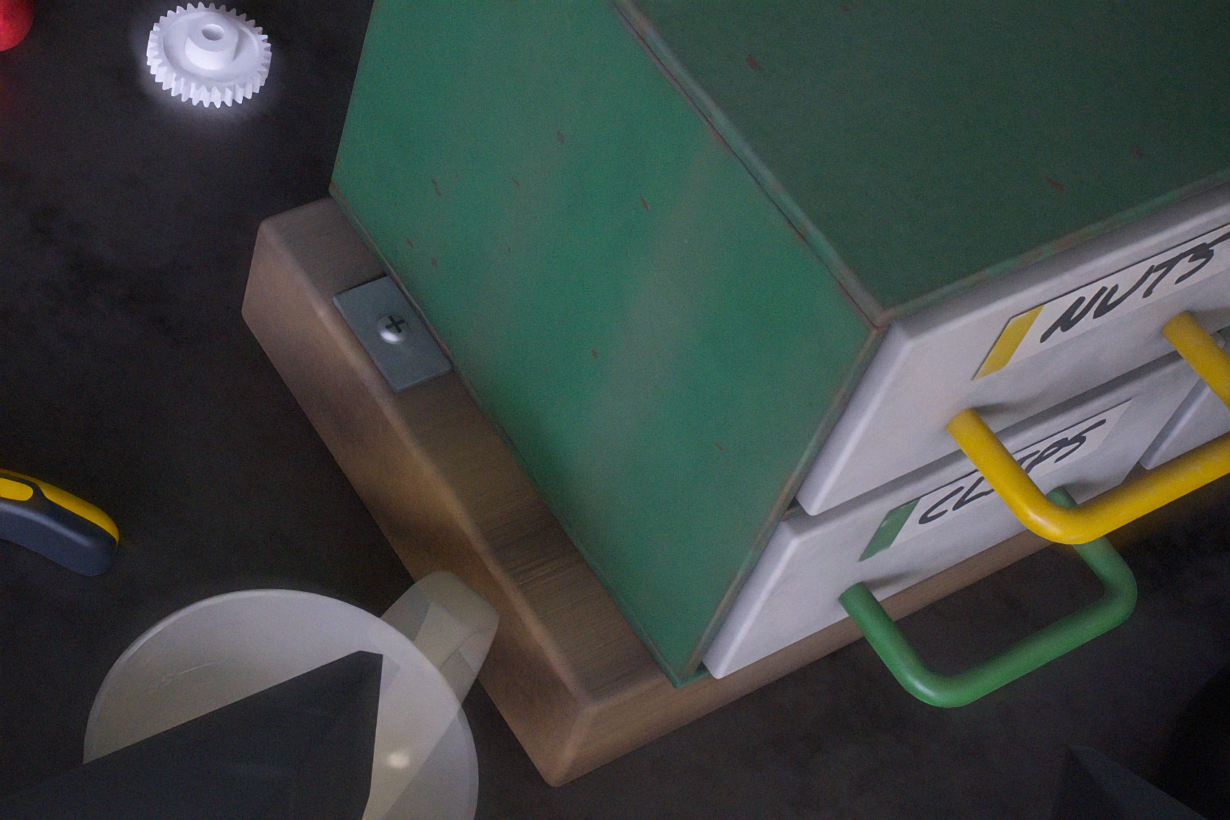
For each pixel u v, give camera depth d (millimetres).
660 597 519
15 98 647
